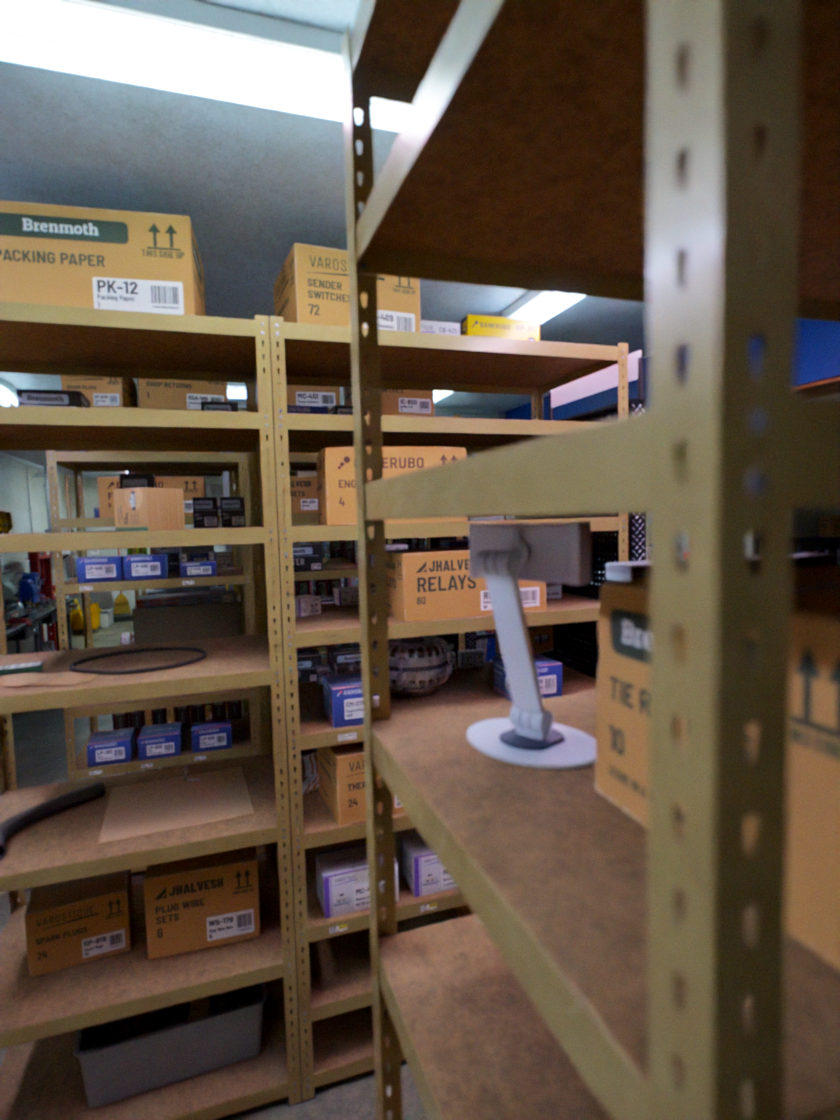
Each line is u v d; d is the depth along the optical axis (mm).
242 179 1711
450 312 2866
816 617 363
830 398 248
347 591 2361
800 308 1022
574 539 649
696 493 241
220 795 2047
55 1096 1858
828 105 536
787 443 240
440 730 785
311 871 2181
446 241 780
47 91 1346
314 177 1710
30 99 1369
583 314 2945
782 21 228
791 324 237
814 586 495
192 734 3199
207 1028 1904
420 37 726
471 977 772
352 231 757
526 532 694
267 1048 2007
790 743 384
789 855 388
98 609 10692
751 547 6261
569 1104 603
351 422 1828
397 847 2325
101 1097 1816
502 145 581
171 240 1720
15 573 7939
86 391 3011
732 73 222
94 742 3075
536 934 398
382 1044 863
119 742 3090
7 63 1262
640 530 2173
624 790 555
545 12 429
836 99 528
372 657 825
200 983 1784
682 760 255
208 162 1626
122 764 3083
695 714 247
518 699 723
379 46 739
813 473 247
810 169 636
